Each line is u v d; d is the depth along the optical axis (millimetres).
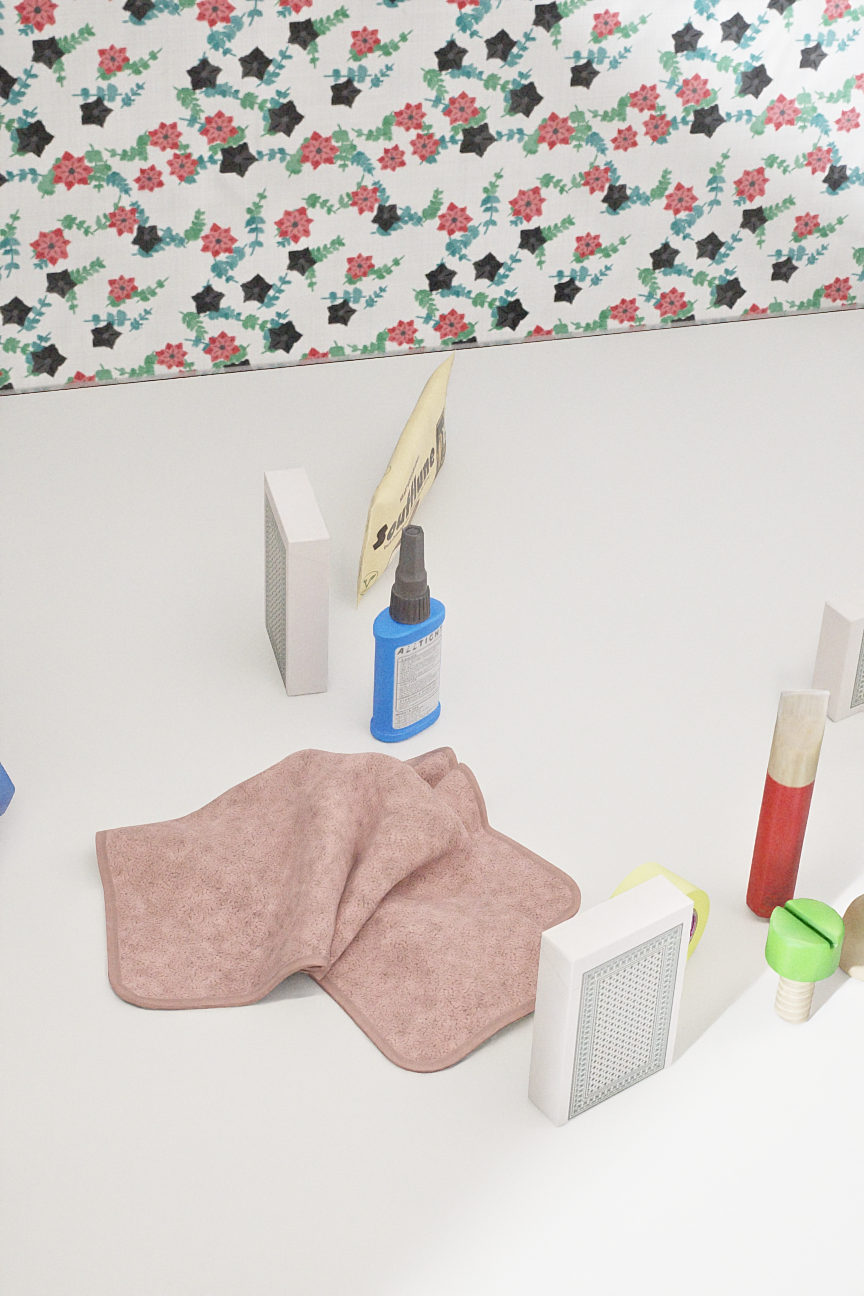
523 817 1150
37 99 1323
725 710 1218
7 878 1106
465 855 1102
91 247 1382
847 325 1519
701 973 1074
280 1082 1016
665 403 1441
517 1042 1038
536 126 1407
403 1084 1017
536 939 1059
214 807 1125
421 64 1367
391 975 1057
